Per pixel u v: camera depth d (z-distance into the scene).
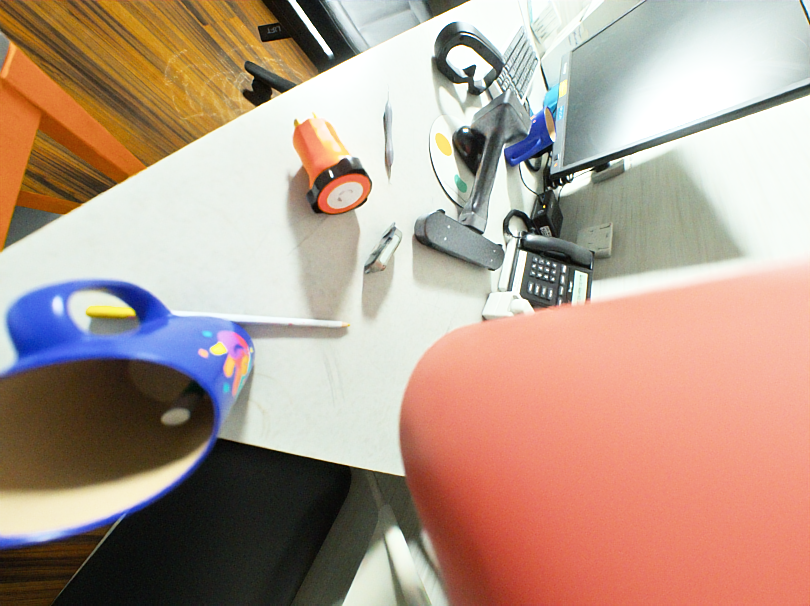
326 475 0.446
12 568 0.425
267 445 0.183
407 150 0.292
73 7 0.483
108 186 0.521
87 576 0.257
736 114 0.264
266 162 0.186
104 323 0.128
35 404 0.080
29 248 0.111
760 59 0.262
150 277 0.141
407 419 0.102
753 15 0.282
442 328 0.332
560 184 0.602
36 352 0.068
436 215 0.270
